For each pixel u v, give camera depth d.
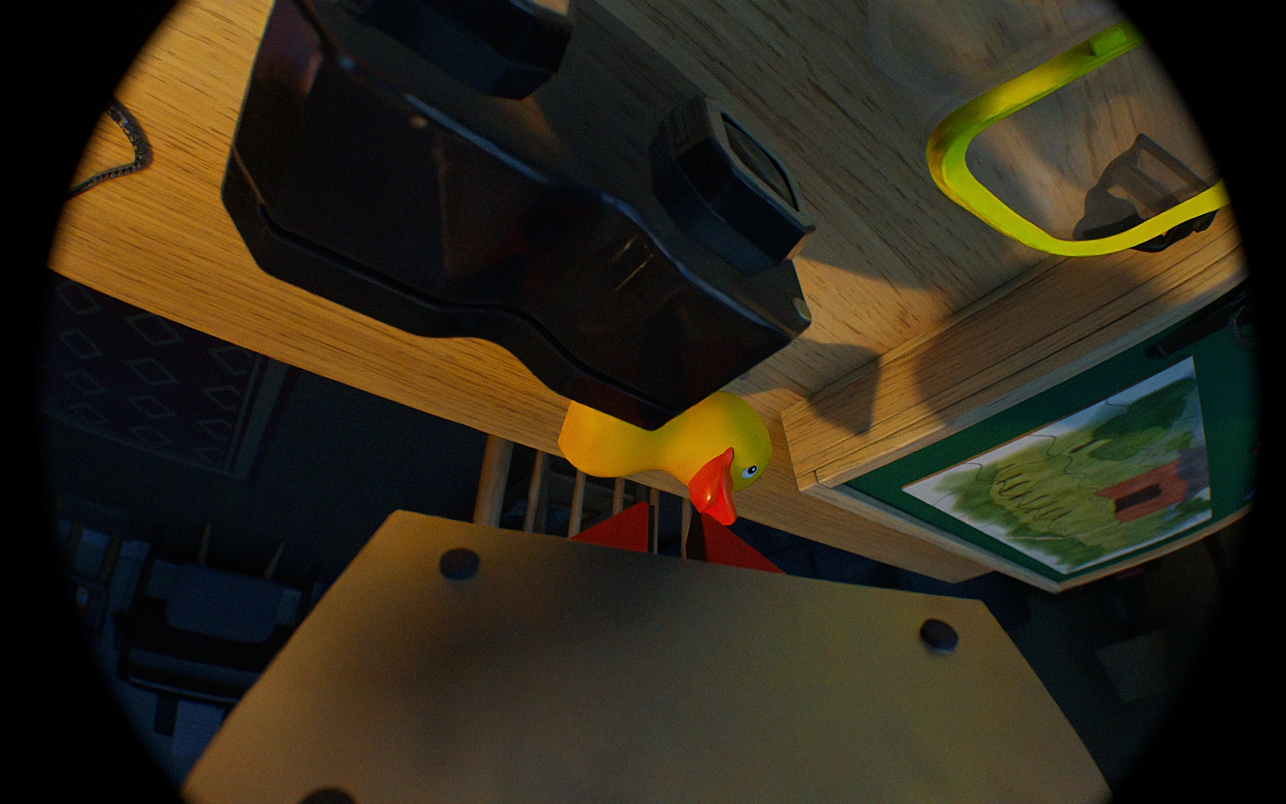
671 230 0.093
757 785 0.056
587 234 0.089
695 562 0.092
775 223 0.114
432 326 0.097
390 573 0.076
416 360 0.250
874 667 0.075
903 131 0.166
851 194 0.186
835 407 0.274
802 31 0.141
